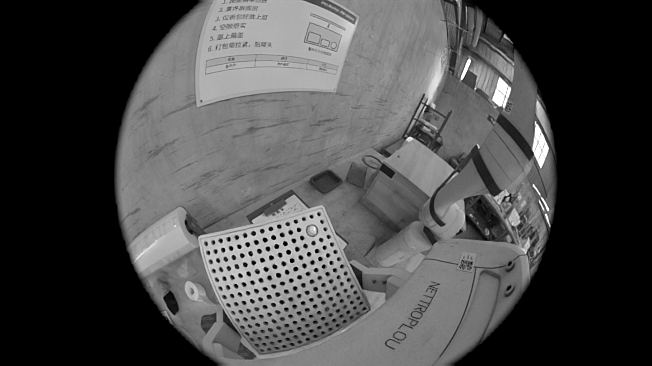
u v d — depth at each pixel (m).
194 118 0.170
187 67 0.085
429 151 0.690
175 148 0.157
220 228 0.360
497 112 1.769
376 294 0.342
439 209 0.221
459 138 3.183
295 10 0.141
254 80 0.230
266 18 0.124
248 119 0.289
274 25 0.151
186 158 0.195
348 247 0.461
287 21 0.159
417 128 2.338
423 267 0.054
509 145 0.073
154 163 0.109
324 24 0.215
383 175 0.459
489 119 2.115
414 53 0.602
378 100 0.707
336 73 0.383
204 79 0.136
